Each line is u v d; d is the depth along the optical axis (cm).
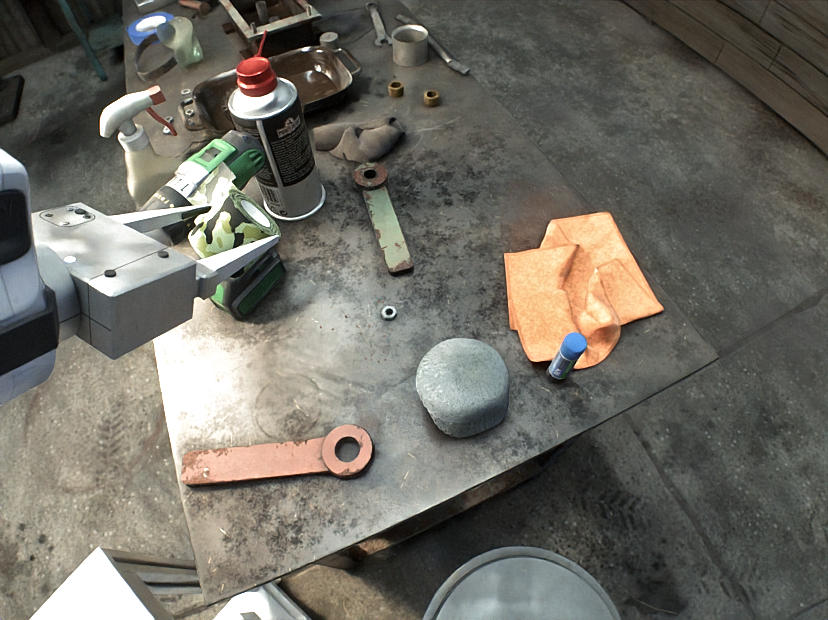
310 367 61.0
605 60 246.7
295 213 73.9
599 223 72.6
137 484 133.2
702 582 114.7
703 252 174.2
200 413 57.9
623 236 179.3
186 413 58.0
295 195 70.9
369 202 75.1
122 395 148.9
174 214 35.5
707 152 205.2
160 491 132.2
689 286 166.0
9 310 18.0
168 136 88.2
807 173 197.8
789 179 195.4
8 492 130.8
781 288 164.3
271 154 63.6
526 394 58.2
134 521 127.4
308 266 70.0
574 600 75.3
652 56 249.4
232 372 60.9
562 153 205.7
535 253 68.3
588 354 59.9
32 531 124.7
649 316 63.7
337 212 75.8
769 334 154.2
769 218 183.1
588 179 196.5
